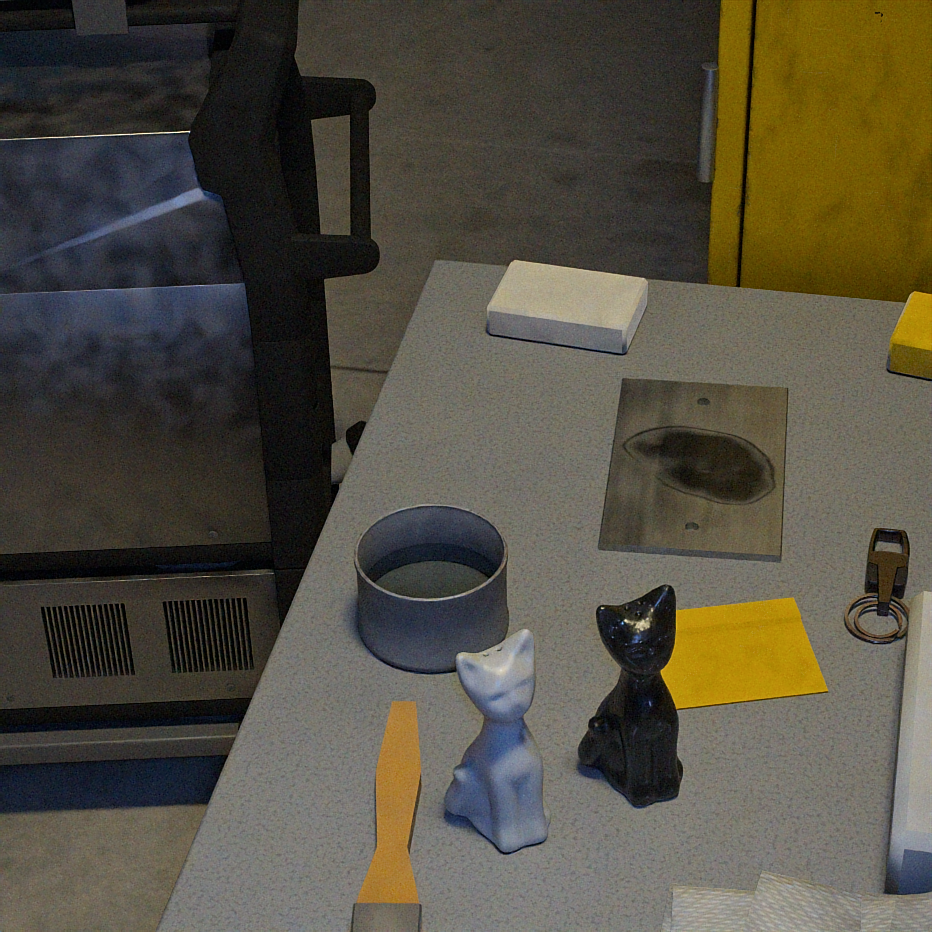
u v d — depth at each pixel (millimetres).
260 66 1837
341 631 1186
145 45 1998
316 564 1231
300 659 1169
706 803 1079
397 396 1357
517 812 1048
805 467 1291
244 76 1841
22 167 1876
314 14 3832
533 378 1369
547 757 1107
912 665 1092
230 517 2077
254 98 1849
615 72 3635
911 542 1234
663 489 1269
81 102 1914
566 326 1385
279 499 2057
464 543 1198
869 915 1000
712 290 1444
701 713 1129
